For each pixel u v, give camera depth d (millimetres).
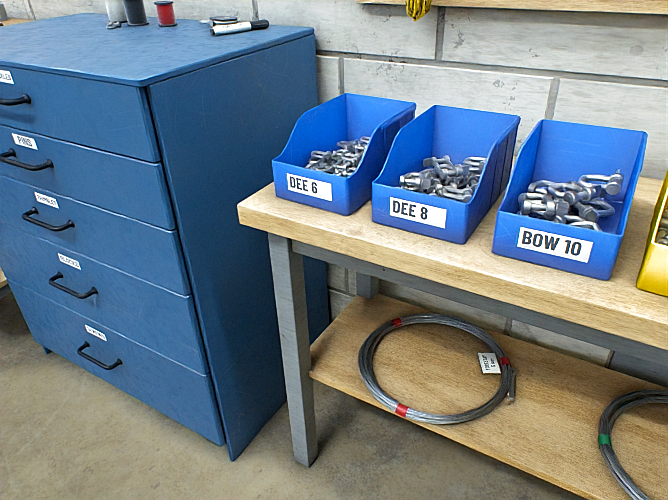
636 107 876
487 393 1040
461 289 765
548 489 1179
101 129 868
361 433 1327
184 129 859
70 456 1299
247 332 1176
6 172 1129
